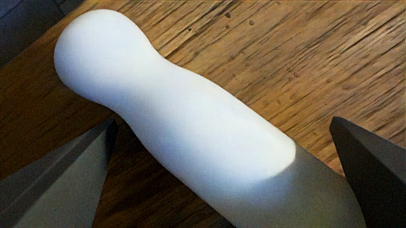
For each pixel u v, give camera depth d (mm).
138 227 114
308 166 74
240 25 109
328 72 103
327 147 103
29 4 1125
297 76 105
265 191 70
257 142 73
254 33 108
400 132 98
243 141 73
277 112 106
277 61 106
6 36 1139
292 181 70
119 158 116
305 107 104
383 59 100
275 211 69
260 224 71
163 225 112
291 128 105
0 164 126
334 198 70
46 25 1109
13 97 125
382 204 61
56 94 122
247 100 108
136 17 117
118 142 116
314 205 68
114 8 118
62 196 64
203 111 75
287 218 68
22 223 51
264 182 70
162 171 113
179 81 80
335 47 103
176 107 75
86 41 80
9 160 125
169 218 112
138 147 115
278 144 76
